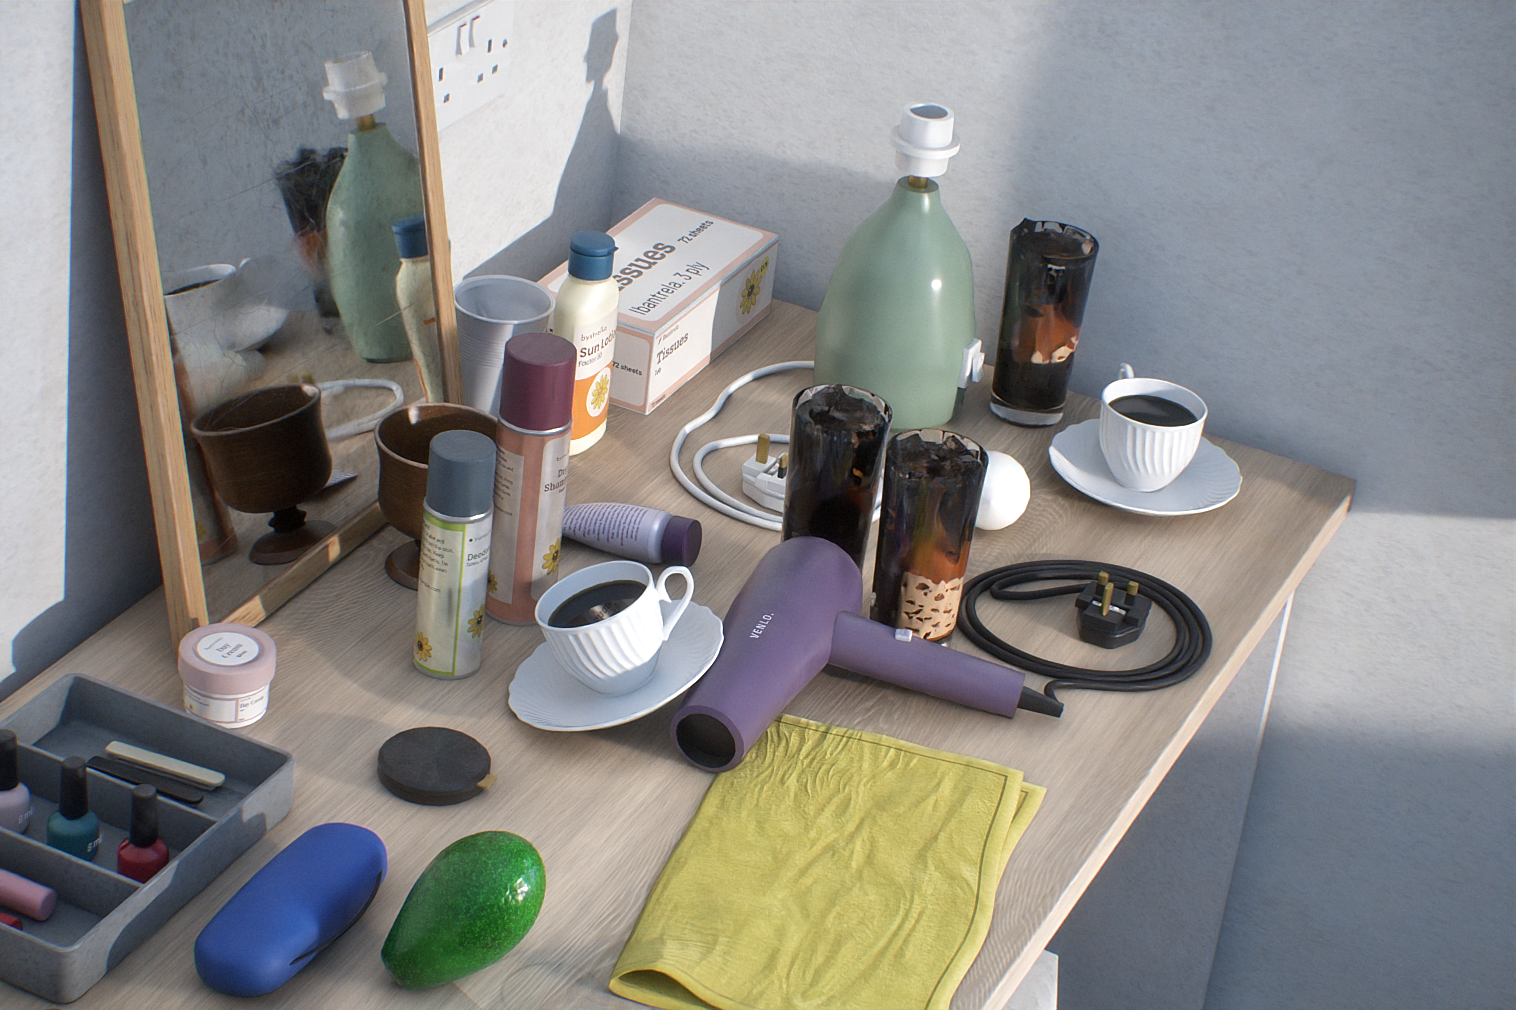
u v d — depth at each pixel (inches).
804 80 105.77
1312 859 109.31
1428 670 104.62
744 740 83.20
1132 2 99.82
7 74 76.54
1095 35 100.78
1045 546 96.31
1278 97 99.03
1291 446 103.53
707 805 82.73
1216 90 99.80
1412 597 103.82
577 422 97.23
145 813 75.94
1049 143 102.92
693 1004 75.70
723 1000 75.76
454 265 101.19
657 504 95.87
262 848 79.15
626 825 81.69
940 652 87.37
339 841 77.14
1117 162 102.18
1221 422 104.25
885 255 99.32
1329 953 110.51
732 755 83.94
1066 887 81.53
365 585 90.13
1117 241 103.27
